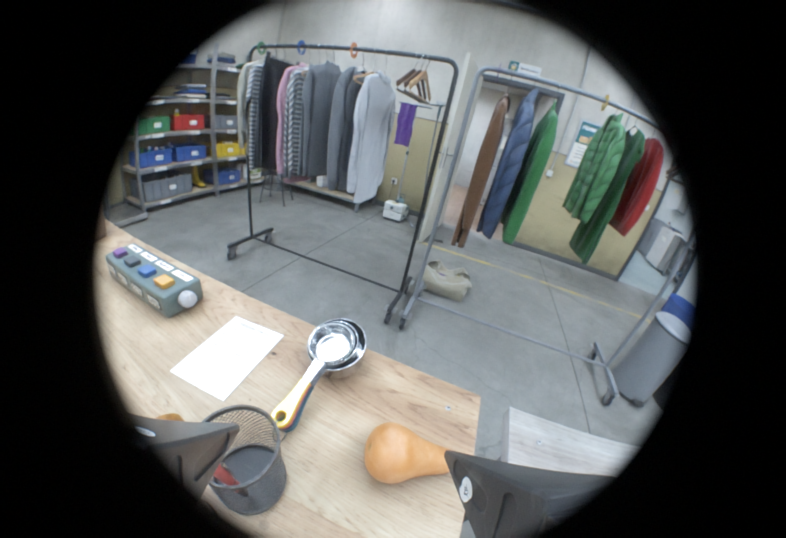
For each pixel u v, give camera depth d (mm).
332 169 1500
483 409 1372
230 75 3209
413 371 448
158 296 402
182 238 2253
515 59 2854
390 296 2122
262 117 1570
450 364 1616
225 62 2711
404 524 253
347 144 1516
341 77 1266
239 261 2127
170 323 420
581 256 1386
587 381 1680
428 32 3023
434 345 1734
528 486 55
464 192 6896
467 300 2297
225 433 76
